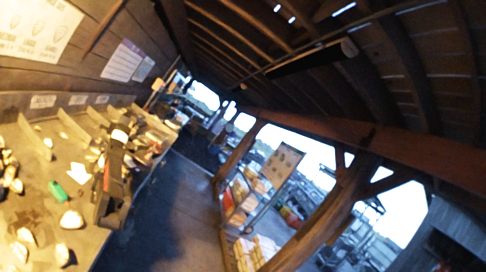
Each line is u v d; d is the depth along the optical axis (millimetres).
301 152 2673
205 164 5286
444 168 465
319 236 1159
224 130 7220
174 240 1785
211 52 2691
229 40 1936
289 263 1170
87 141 830
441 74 453
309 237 1176
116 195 393
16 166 296
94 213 365
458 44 229
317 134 1884
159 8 1559
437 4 214
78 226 394
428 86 581
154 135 1703
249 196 2731
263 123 4133
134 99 2043
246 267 1671
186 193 3018
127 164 995
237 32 1552
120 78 1463
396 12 467
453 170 397
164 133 2077
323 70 1313
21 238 174
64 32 525
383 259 3511
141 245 1404
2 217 153
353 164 1229
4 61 241
